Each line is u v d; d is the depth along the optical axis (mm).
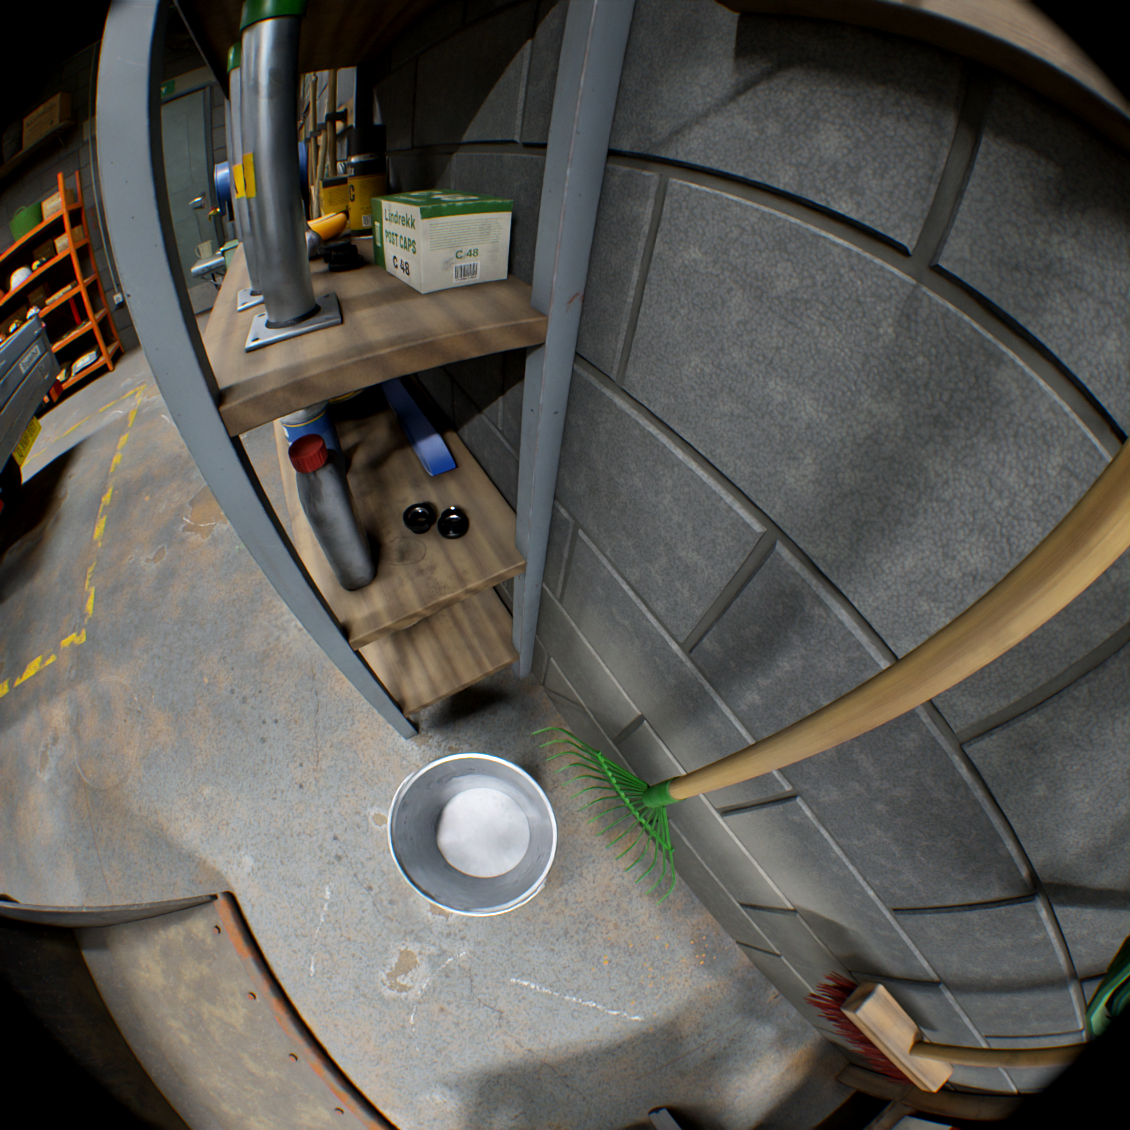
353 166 418
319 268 415
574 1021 518
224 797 684
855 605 241
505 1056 441
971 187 79
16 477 917
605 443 412
